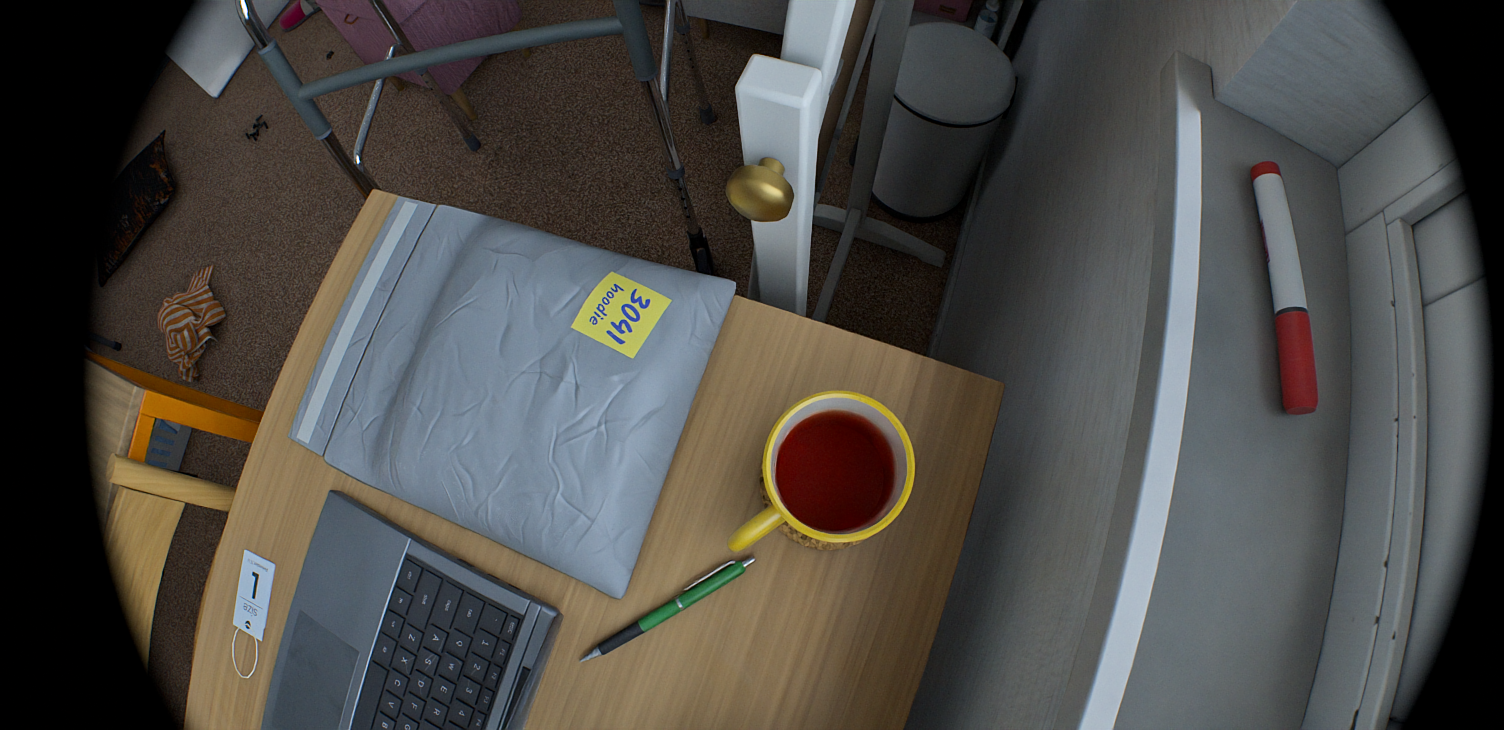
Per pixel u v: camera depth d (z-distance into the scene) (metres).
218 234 1.304
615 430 0.372
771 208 0.317
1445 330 0.186
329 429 0.409
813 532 0.302
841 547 0.389
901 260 1.257
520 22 1.465
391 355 0.423
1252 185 0.263
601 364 0.377
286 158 1.364
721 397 0.420
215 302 1.203
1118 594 0.212
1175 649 0.205
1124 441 0.302
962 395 0.420
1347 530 0.212
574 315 0.386
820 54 0.281
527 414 0.365
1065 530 0.339
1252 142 0.271
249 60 1.501
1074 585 0.302
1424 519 0.177
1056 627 0.303
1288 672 0.199
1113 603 0.212
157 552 0.404
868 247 1.265
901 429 0.315
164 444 1.054
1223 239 0.254
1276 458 0.225
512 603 0.366
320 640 0.353
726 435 0.412
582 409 0.369
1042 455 0.421
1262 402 0.232
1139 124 0.396
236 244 1.292
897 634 0.377
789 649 0.375
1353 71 0.212
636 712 0.363
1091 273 0.429
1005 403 0.564
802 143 0.304
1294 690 0.197
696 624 0.379
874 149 0.956
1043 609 0.328
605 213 1.289
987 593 0.433
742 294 1.236
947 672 0.451
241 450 1.140
